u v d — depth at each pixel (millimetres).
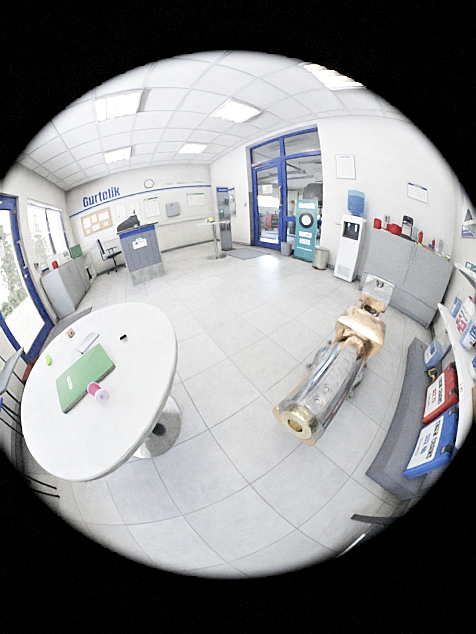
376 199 1109
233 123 1355
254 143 2084
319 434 288
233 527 197
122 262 3770
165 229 4064
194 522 211
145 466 415
